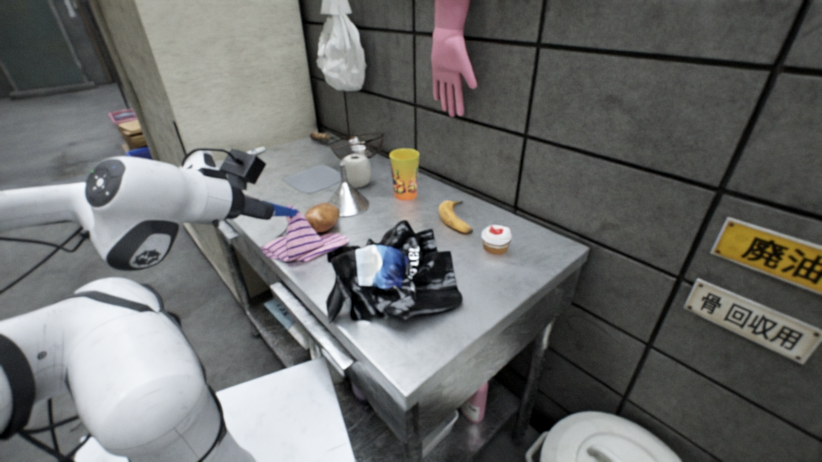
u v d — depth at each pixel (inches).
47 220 22.41
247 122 57.66
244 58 53.97
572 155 33.63
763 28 22.00
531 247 34.73
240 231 39.45
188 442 19.04
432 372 23.77
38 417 55.50
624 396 39.59
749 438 31.13
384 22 45.25
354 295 27.93
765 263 25.89
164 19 46.46
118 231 21.38
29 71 228.48
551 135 34.44
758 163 24.37
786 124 22.75
